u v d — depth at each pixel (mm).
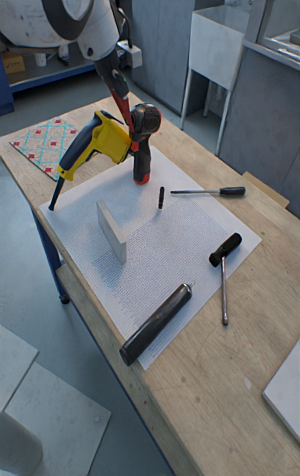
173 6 2336
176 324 546
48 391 1219
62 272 1274
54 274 1293
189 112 2874
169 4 2361
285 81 1644
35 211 706
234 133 2076
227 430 445
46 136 900
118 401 1230
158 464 1106
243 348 530
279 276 641
